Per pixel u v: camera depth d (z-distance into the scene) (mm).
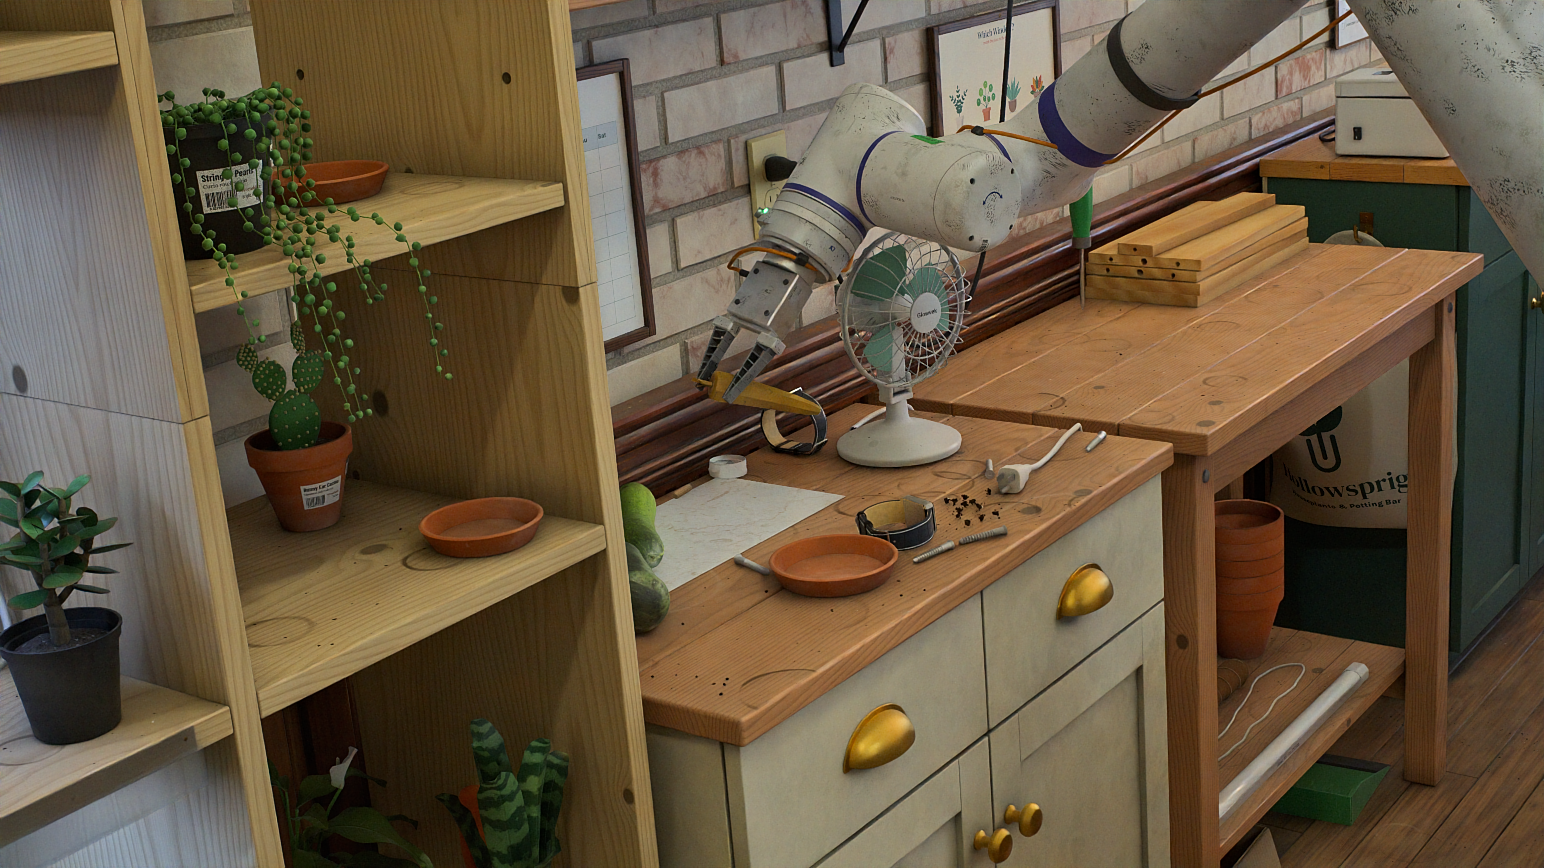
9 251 1324
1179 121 3177
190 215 1307
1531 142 1490
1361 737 3320
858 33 2458
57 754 1270
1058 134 2039
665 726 1694
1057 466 2181
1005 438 2289
